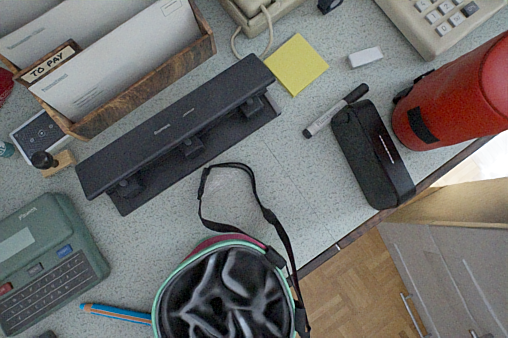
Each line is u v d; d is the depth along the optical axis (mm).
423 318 1178
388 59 527
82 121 456
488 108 336
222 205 502
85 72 436
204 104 433
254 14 485
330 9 528
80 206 502
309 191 504
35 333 482
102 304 486
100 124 491
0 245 438
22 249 438
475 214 762
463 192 1033
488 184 983
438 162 509
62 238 442
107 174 419
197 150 464
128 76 483
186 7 450
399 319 1212
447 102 377
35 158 448
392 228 1103
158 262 493
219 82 443
